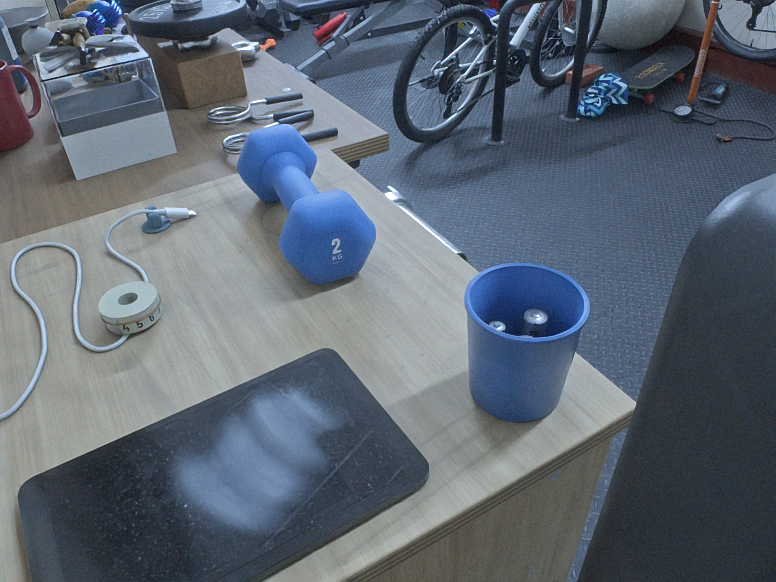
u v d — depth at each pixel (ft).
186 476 1.087
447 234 6.954
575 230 6.918
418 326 1.429
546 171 8.064
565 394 1.245
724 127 8.999
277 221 1.826
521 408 1.158
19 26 3.572
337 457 1.111
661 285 6.071
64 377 1.340
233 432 1.163
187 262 1.676
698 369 0.394
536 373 1.088
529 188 7.719
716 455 0.406
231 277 1.612
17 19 3.935
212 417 1.196
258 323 1.461
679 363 0.407
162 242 1.762
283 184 1.693
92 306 1.538
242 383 1.268
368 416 1.185
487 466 1.117
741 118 9.248
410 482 1.064
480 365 1.141
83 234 1.818
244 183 2.027
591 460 1.269
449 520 1.039
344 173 2.053
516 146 8.694
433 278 1.573
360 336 1.410
